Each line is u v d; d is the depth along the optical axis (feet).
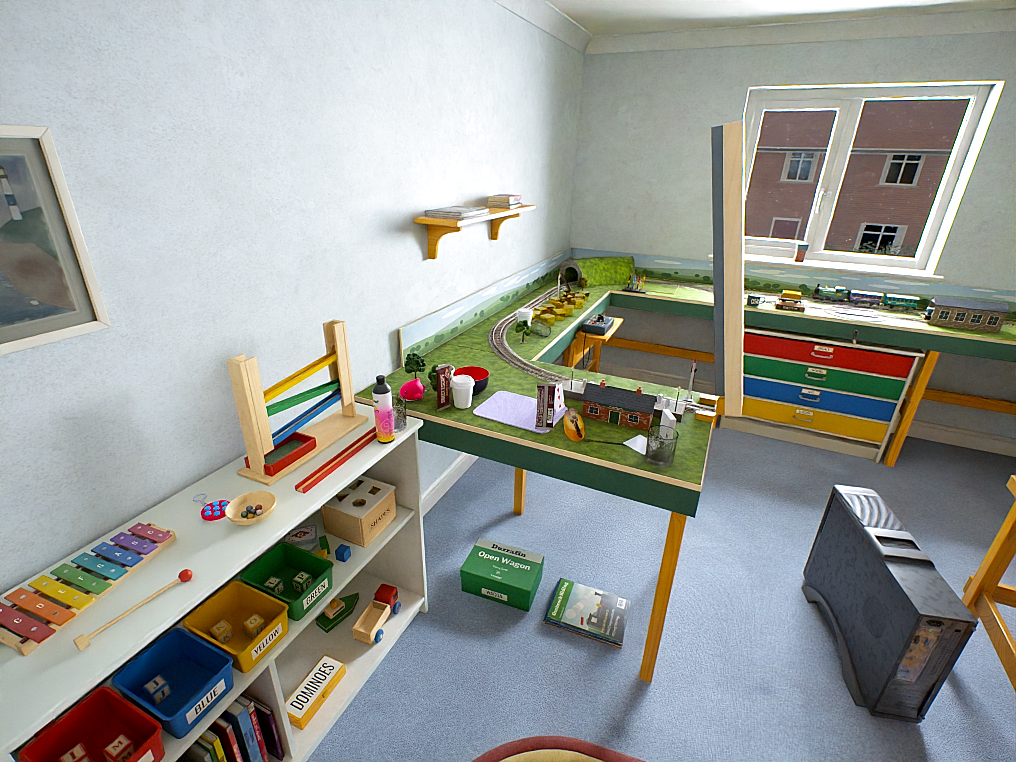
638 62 10.541
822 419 10.063
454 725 5.225
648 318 12.422
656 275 11.871
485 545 7.069
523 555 6.909
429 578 7.010
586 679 5.712
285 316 4.899
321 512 5.759
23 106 2.889
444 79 6.508
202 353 4.185
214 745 3.848
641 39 10.245
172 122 3.630
